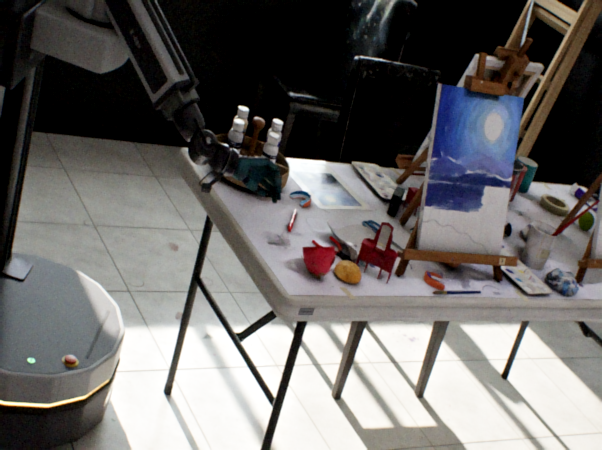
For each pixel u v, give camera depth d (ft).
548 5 17.368
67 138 15.569
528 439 12.709
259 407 11.392
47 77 15.142
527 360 14.445
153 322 12.122
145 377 11.171
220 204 9.280
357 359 12.939
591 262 10.311
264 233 9.073
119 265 12.957
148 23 8.550
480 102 9.257
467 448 12.090
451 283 9.481
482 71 9.295
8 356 9.274
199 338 12.154
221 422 10.943
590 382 14.521
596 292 10.413
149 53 8.545
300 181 10.325
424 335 14.057
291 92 15.511
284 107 15.591
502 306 9.533
